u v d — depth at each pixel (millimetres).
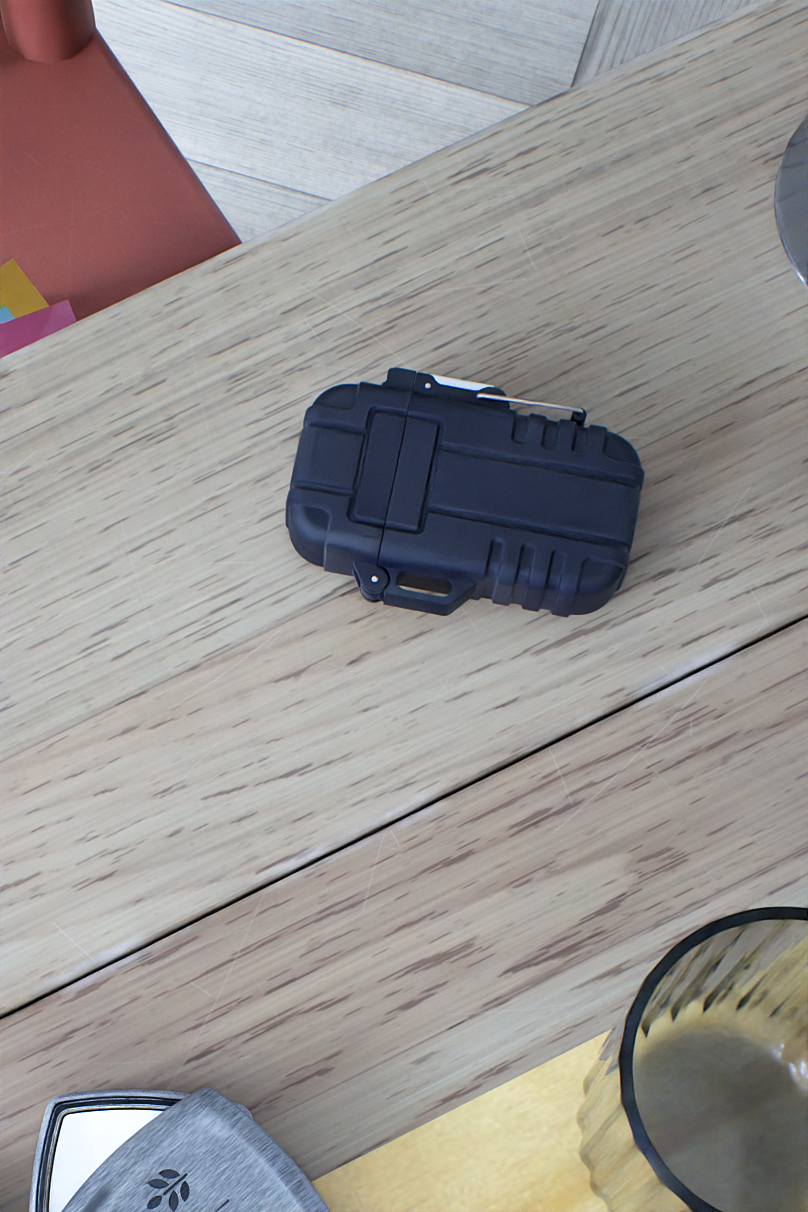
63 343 657
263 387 653
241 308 658
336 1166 612
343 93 1491
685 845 626
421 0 1502
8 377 655
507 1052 617
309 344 655
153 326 657
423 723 634
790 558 640
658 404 649
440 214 662
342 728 634
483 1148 611
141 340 657
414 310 656
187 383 654
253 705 636
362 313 656
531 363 653
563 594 620
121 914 626
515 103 1487
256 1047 619
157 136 991
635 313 655
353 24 1499
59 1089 618
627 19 1496
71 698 638
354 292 658
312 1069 617
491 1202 609
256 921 625
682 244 658
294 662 638
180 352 656
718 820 627
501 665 636
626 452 625
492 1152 611
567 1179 609
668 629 637
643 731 632
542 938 622
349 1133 614
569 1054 615
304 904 625
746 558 641
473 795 630
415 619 639
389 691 636
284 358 655
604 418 649
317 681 637
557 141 665
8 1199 613
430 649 638
